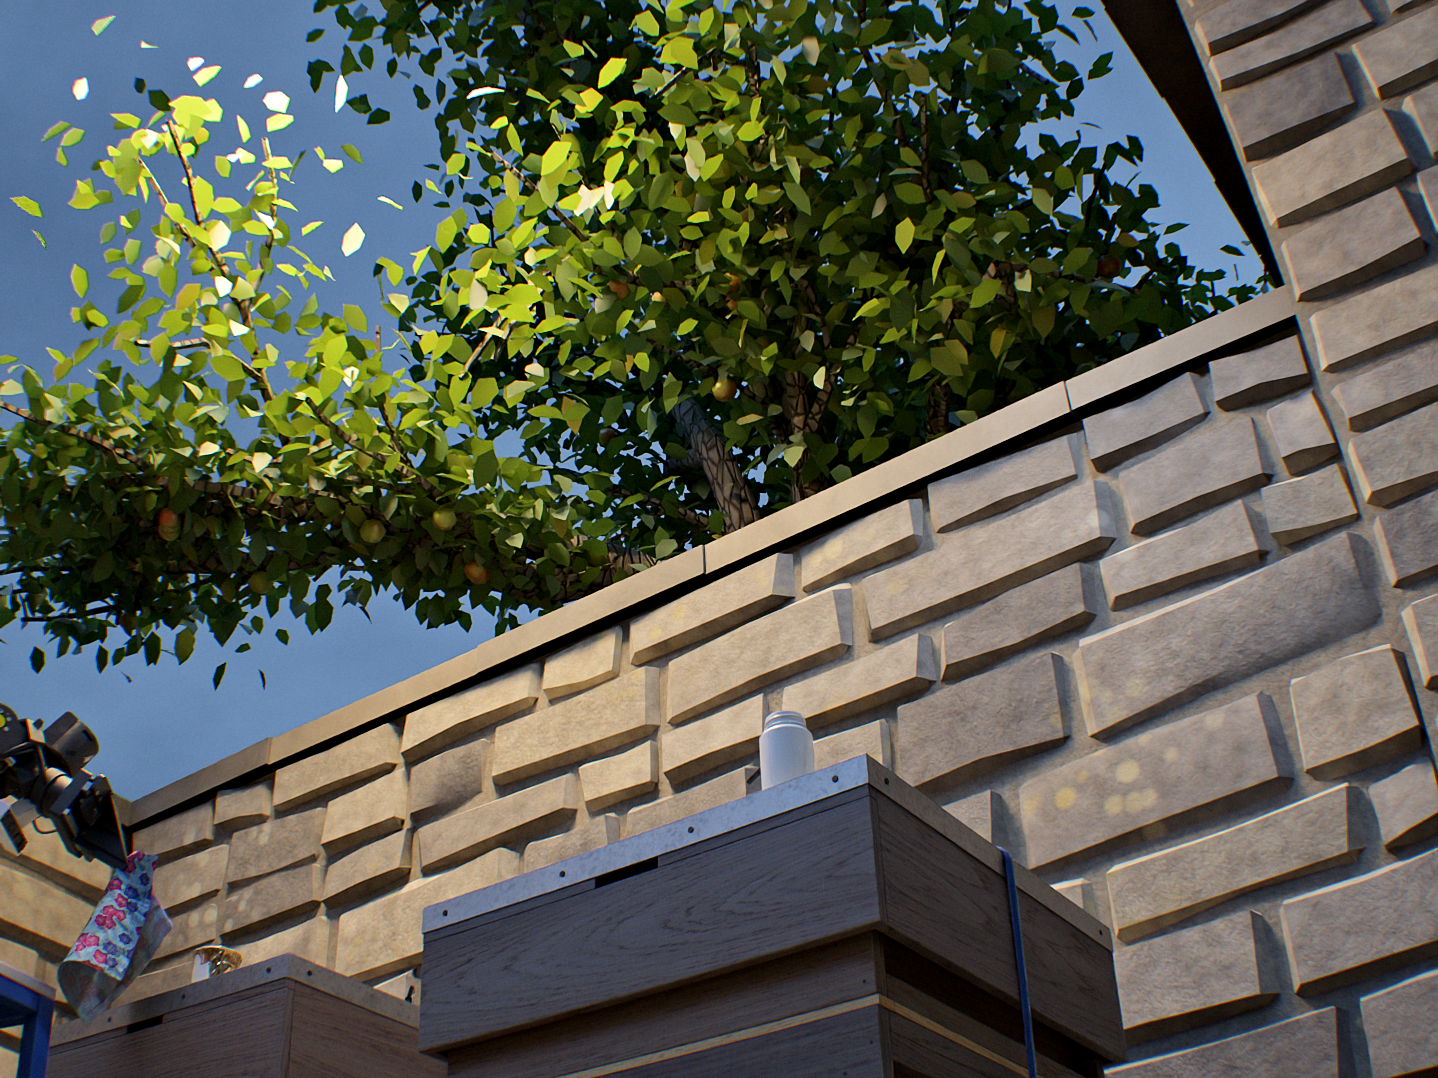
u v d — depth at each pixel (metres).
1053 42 3.416
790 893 1.335
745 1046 1.311
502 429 4.361
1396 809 1.790
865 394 4.556
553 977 1.444
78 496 3.352
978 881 1.454
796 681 2.458
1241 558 2.084
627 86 3.675
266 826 3.045
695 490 4.502
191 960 3.024
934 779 2.203
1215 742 1.982
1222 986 1.812
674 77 2.989
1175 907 1.907
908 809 1.385
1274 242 2.269
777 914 1.333
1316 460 2.088
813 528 2.669
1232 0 2.522
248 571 3.543
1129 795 2.020
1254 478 2.127
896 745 2.290
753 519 4.134
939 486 2.451
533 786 2.680
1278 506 2.073
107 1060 1.784
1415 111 2.201
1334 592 1.976
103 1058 1.790
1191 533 2.143
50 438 3.312
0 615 3.717
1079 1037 1.528
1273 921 1.833
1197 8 2.587
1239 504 2.107
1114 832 2.007
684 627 2.623
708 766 2.476
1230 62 2.465
